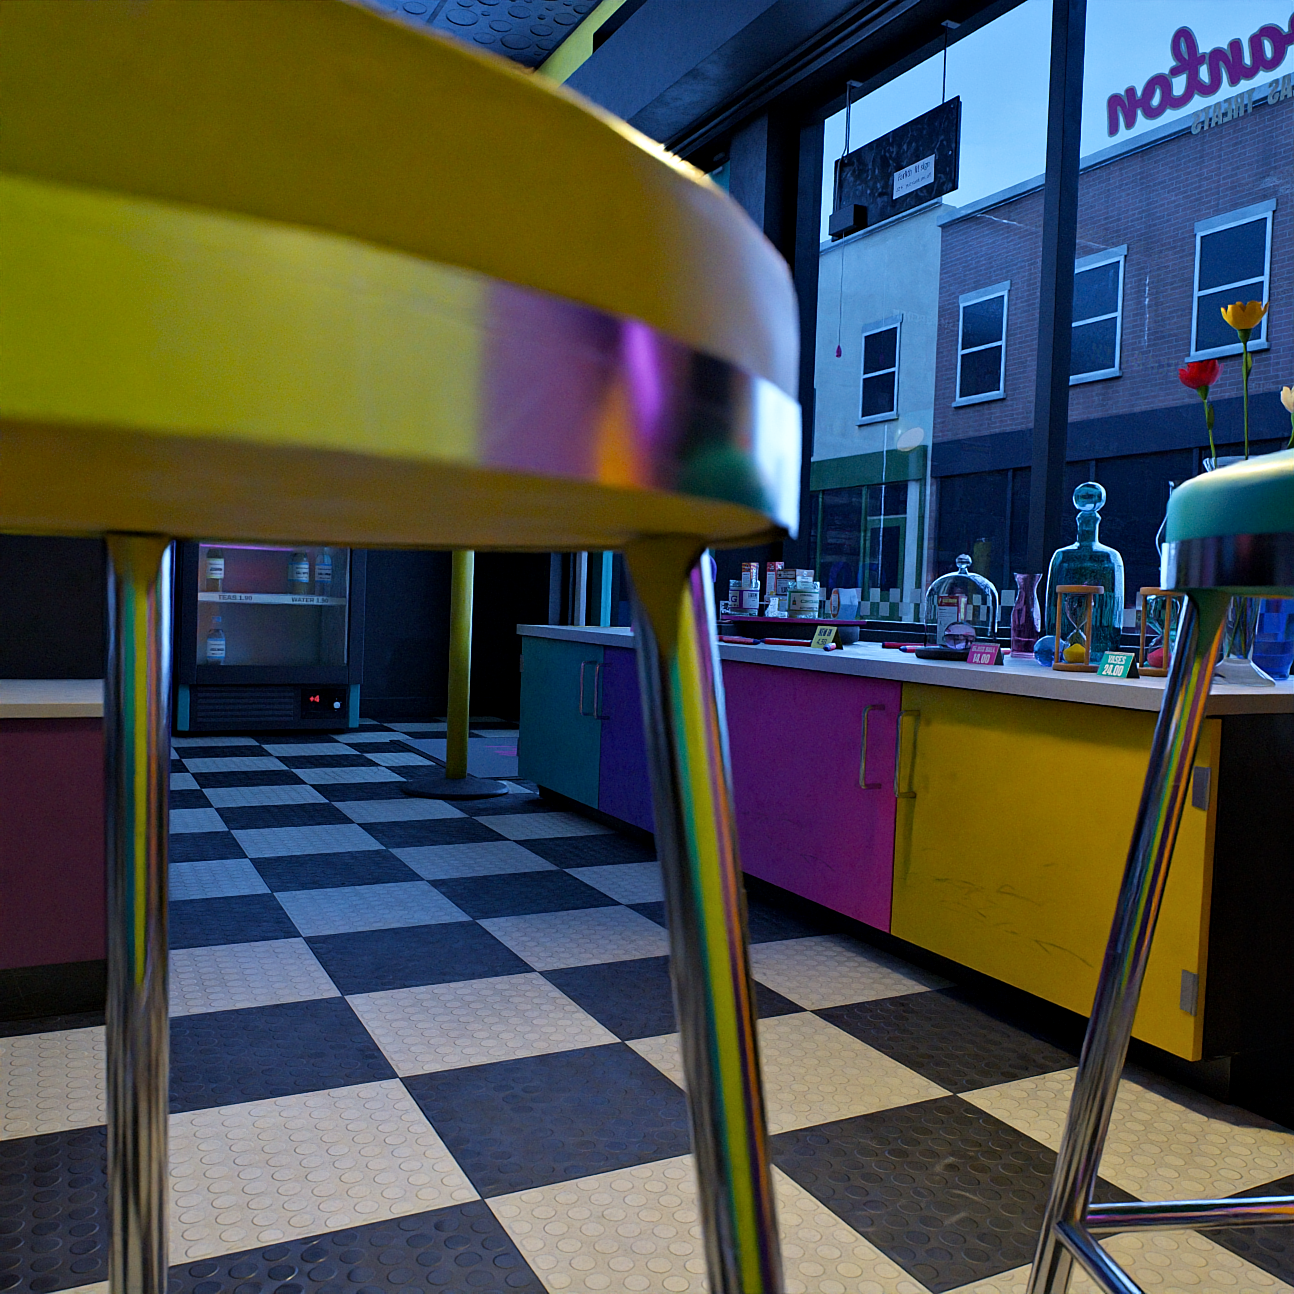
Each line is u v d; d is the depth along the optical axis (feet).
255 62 0.381
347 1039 4.795
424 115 0.420
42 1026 4.795
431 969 5.733
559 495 0.630
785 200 11.796
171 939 6.045
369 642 16.921
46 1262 3.132
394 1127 4.021
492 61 0.461
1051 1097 4.475
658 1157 3.878
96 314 0.357
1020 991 5.424
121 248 0.360
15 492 0.755
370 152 0.405
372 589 16.902
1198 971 4.335
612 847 8.721
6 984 4.824
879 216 10.287
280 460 0.507
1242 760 4.383
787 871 6.769
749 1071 0.988
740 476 0.587
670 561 0.943
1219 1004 4.395
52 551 5.926
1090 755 4.803
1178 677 1.948
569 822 9.628
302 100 0.390
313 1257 3.214
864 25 9.886
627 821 8.660
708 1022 0.978
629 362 0.497
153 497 0.756
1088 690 4.749
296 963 5.742
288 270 0.387
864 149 10.494
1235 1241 3.467
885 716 5.995
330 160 0.396
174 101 0.369
